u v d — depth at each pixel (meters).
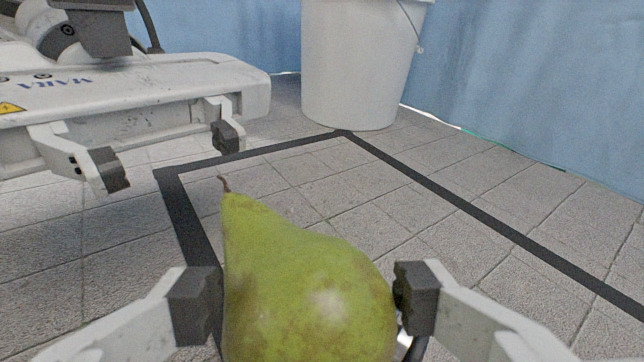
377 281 0.086
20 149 0.137
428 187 0.466
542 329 0.061
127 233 0.323
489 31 0.604
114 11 0.164
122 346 0.065
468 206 0.430
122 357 0.065
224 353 0.085
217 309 0.090
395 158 0.545
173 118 0.185
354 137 0.612
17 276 0.266
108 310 0.247
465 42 0.654
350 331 0.071
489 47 0.618
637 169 0.479
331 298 0.074
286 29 0.994
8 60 0.152
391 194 0.439
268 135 0.581
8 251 0.288
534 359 0.054
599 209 0.456
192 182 0.418
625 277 0.335
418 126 0.706
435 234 0.369
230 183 0.425
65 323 0.234
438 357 0.238
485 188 0.480
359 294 0.077
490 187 0.484
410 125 0.707
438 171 0.516
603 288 0.318
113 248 0.303
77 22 0.154
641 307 0.300
